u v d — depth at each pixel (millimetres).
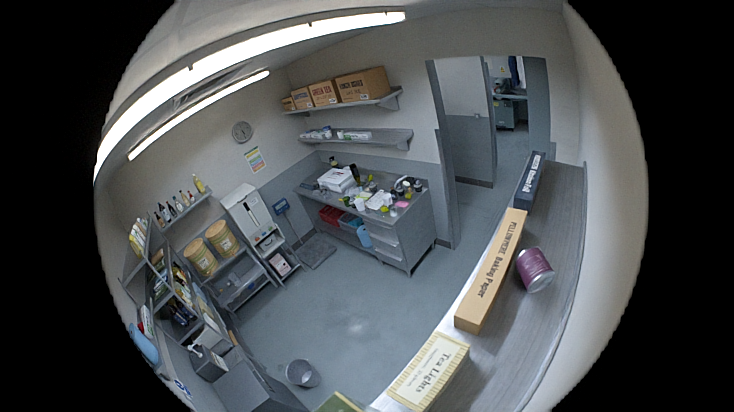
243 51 525
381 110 2346
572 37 685
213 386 1332
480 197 3472
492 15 1143
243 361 1461
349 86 1986
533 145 1663
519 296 475
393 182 2795
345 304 2636
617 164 233
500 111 4812
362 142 2403
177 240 2316
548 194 703
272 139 3056
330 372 1961
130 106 320
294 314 2667
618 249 174
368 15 798
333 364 2033
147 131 1122
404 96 2070
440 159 2227
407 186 2468
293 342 2334
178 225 2311
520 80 4124
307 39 1198
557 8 625
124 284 994
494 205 3240
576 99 1084
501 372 348
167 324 1493
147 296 1374
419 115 2092
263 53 1053
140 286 1409
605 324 122
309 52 2166
